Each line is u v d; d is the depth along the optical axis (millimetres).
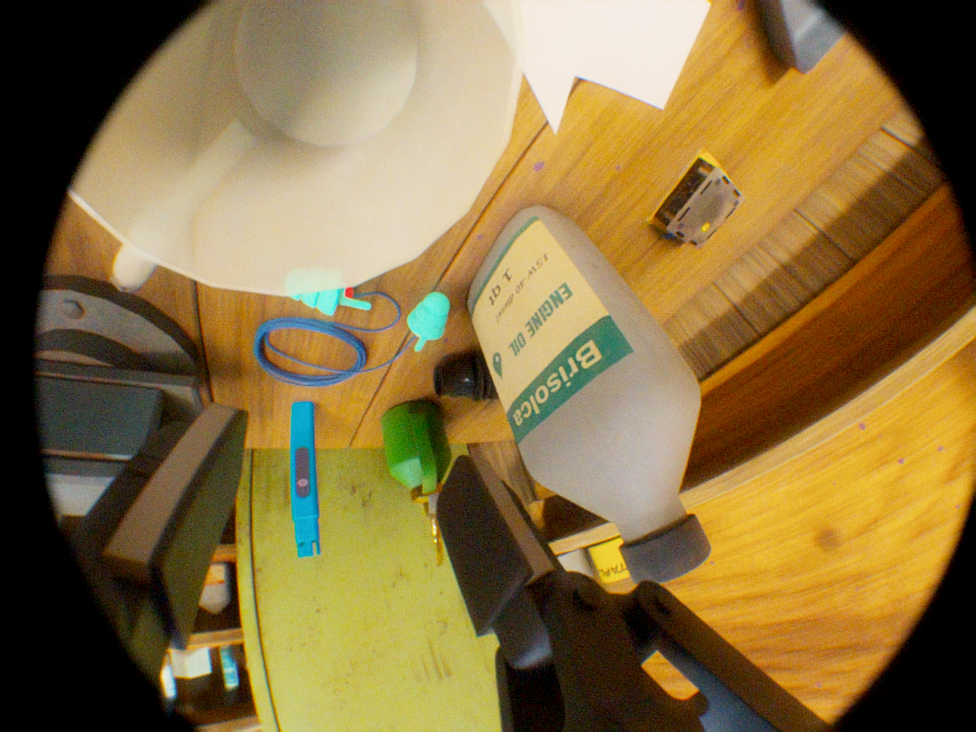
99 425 96
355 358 253
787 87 142
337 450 473
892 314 191
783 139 184
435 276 213
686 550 105
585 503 141
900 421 180
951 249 141
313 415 274
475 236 195
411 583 412
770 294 298
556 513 424
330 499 419
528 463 165
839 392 228
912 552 149
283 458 408
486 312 201
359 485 461
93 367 104
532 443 158
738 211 250
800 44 107
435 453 318
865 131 184
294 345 214
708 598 293
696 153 183
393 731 260
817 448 239
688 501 239
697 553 105
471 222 186
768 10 88
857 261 224
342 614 329
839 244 237
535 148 156
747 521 280
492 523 56
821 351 245
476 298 213
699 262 304
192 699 677
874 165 197
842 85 140
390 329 241
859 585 179
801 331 261
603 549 319
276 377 220
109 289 107
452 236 190
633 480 119
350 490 447
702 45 117
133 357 128
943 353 108
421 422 304
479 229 192
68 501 83
